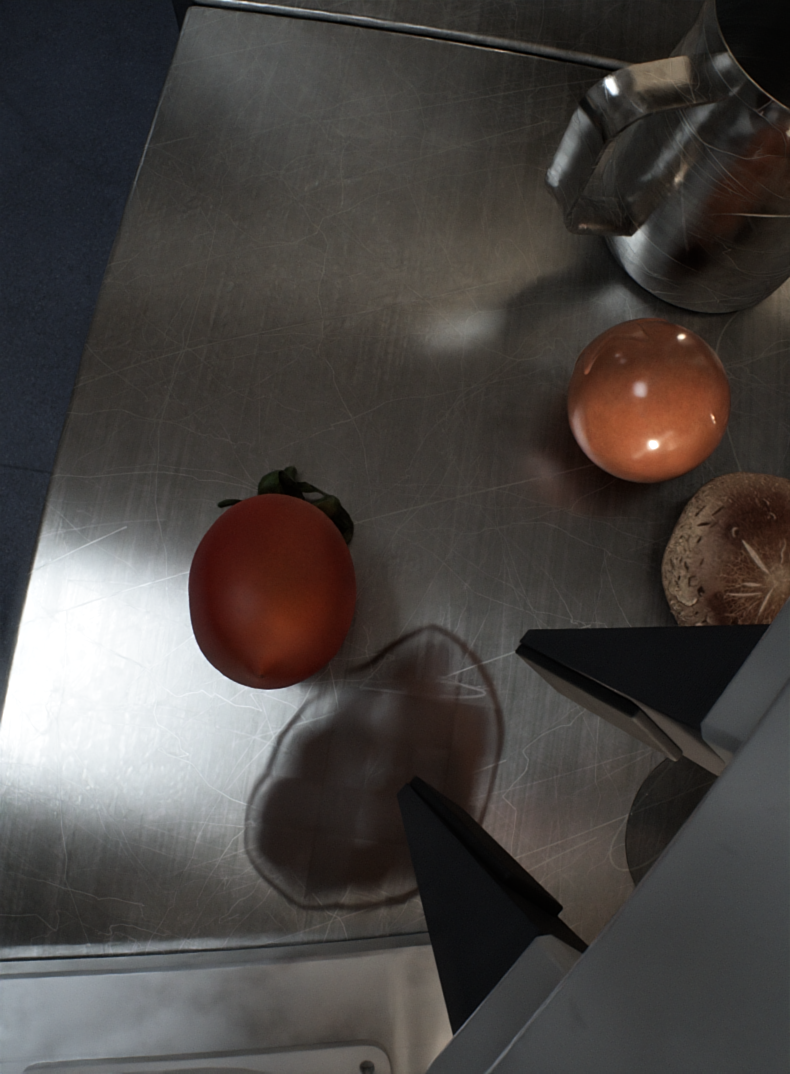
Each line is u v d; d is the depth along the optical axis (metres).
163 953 0.268
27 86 1.338
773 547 0.271
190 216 0.319
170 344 0.309
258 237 0.319
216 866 0.275
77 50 1.356
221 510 0.298
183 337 0.309
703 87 0.223
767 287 0.299
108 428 0.301
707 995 0.056
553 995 0.065
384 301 0.316
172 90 0.331
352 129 0.330
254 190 0.323
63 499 0.296
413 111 0.333
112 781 0.278
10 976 0.249
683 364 0.252
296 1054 0.244
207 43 0.336
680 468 0.268
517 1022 0.080
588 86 0.340
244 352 0.309
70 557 0.292
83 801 0.276
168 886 0.273
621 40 0.346
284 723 0.285
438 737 0.286
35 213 1.291
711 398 0.254
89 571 0.291
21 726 0.280
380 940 0.267
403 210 0.324
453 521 0.301
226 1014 0.250
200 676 0.287
